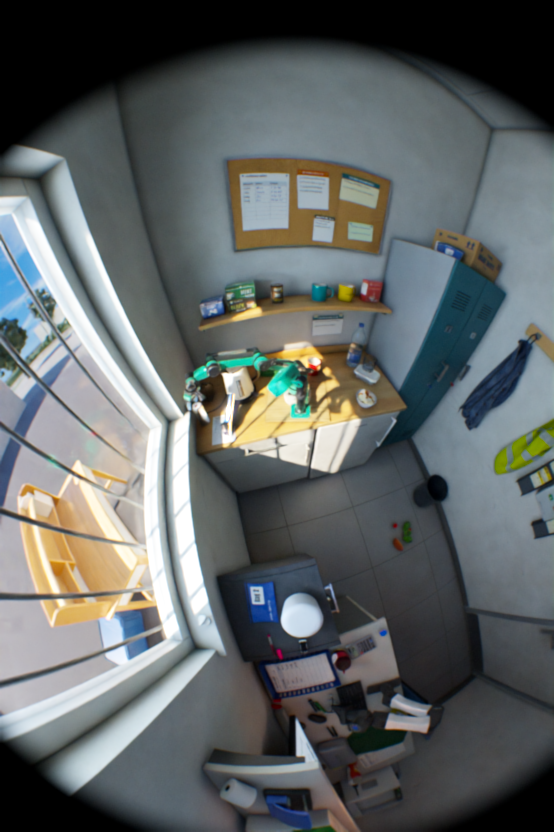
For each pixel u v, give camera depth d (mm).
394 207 376
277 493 1746
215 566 733
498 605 647
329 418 1007
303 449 1239
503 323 541
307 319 1044
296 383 526
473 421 940
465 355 884
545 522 428
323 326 1105
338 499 1716
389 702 292
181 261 519
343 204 395
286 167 214
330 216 459
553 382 351
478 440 1041
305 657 536
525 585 470
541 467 489
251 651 512
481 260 330
